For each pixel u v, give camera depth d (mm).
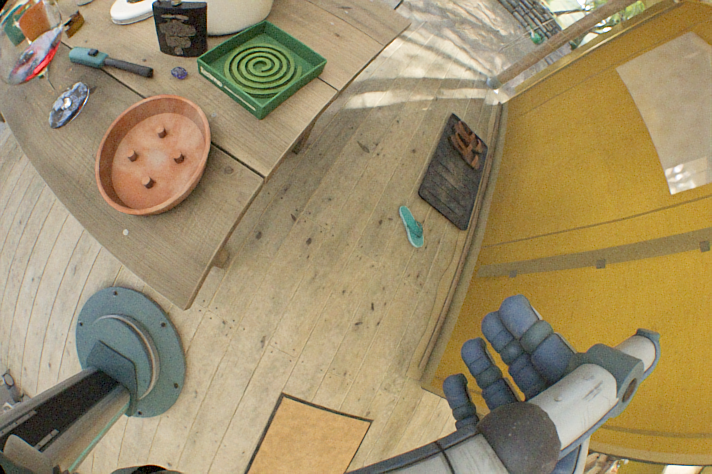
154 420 639
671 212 440
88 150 192
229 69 292
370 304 1138
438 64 1694
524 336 80
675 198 432
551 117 1286
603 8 765
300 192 1087
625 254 581
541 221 1045
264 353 913
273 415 866
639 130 637
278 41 329
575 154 996
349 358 1055
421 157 1410
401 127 1389
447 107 1611
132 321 645
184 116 256
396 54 1514
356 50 399
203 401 764
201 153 263
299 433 885
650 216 526
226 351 852
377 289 1164
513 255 1107
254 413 839
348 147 1223
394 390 1113
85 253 631
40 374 366
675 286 362
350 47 395
